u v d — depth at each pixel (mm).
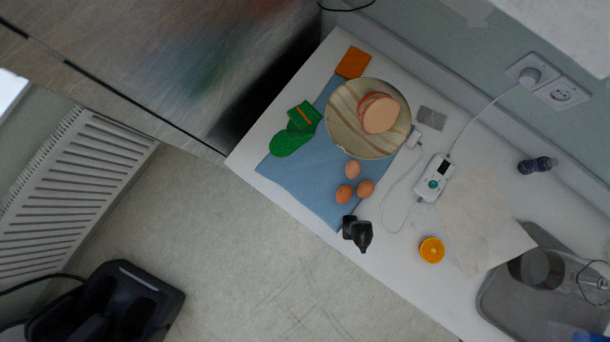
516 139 697
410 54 693
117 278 1295
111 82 327
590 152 579
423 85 755
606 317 621
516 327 631
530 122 637
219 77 533
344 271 1507
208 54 459
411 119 677
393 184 701
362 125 672
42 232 1063
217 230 1541
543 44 457
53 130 924
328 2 747
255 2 476
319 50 771
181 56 407
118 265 1363
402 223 682
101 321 1098
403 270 660
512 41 495
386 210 688
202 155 687
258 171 700
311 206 683
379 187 699
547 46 455
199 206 1566
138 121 415
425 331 1448
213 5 395
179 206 1564
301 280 1495
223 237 1534
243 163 707
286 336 1437
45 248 1123
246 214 1561
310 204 684
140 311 1347
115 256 1503
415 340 1438
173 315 1365
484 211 689
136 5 291
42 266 1167
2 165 811
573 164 626
